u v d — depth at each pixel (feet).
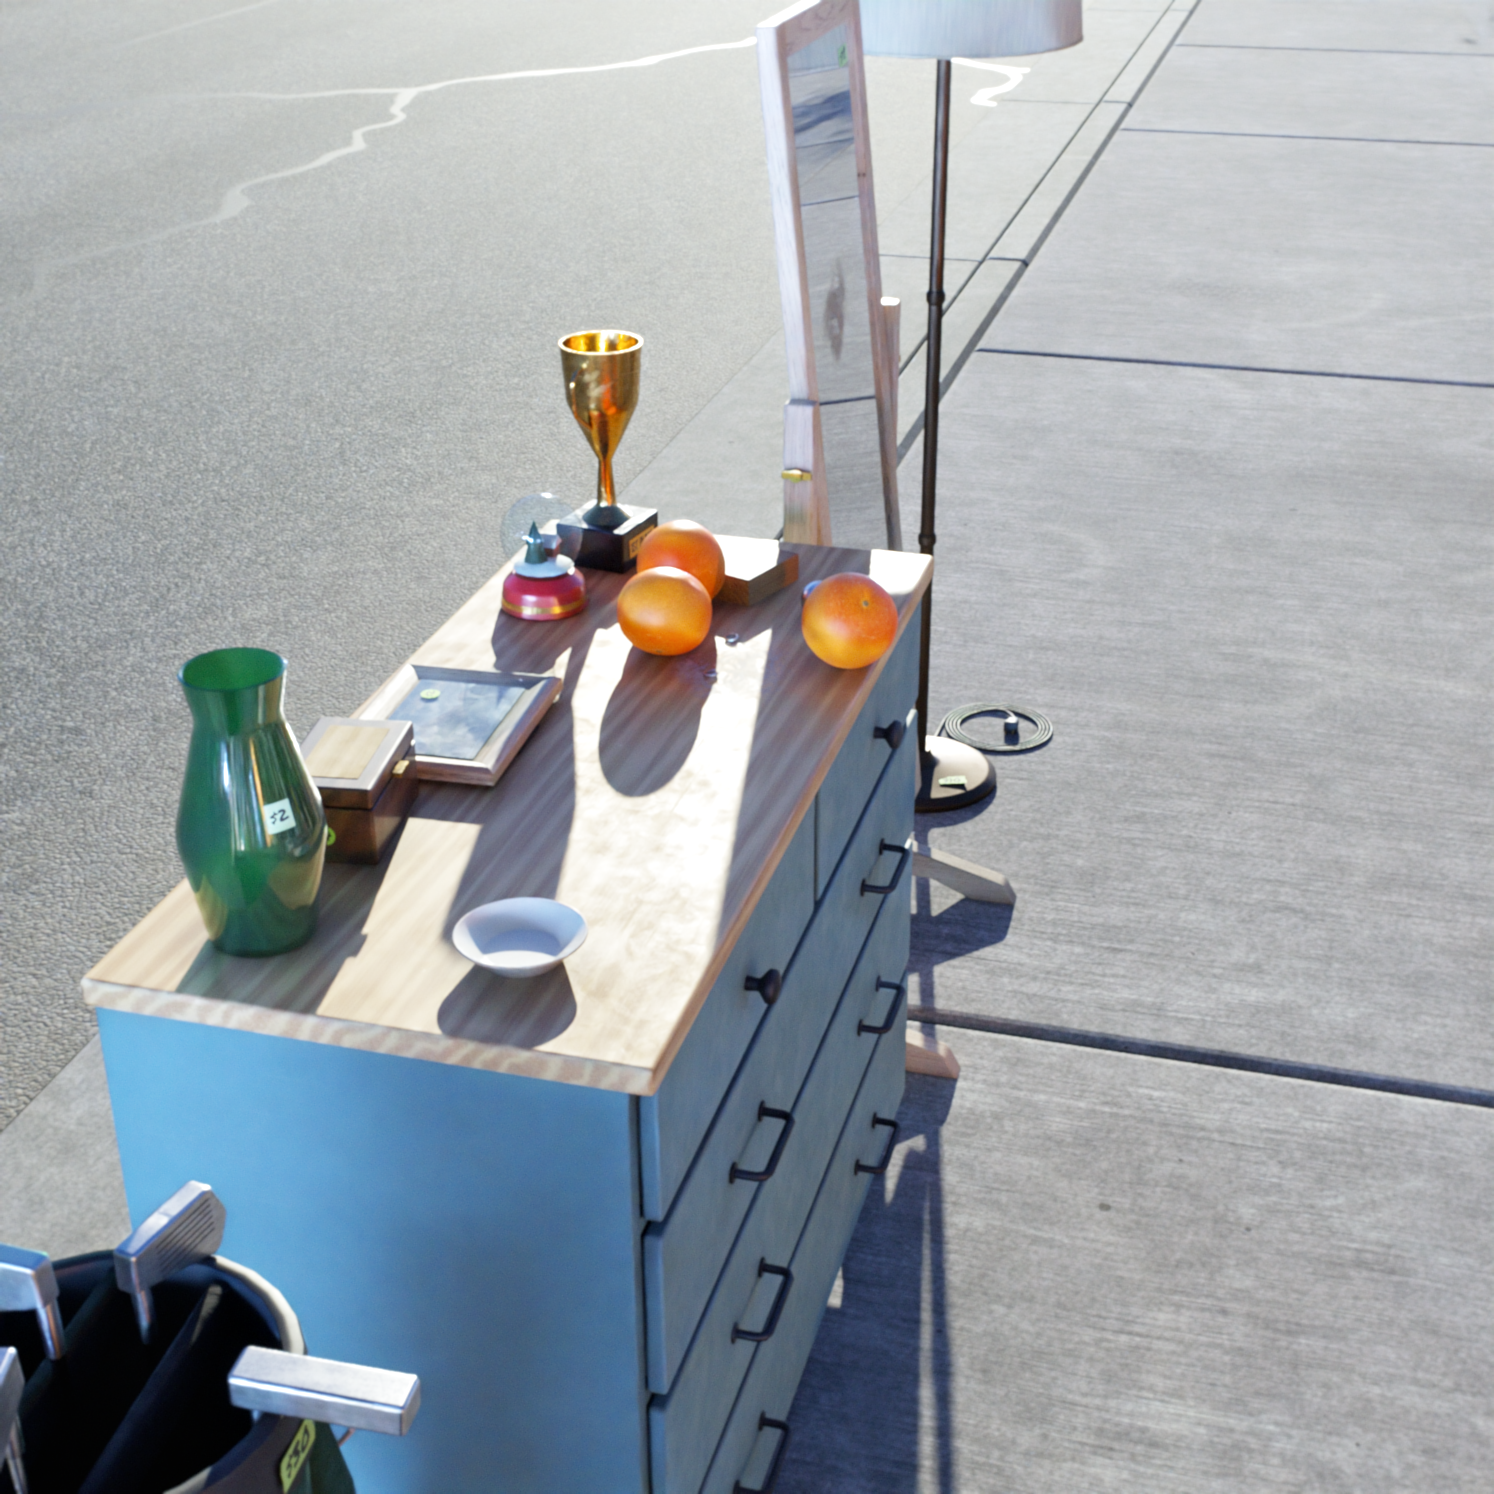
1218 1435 8.032
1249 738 13.246
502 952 5.717
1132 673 14.112
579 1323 5.768
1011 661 14.294
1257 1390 8.240
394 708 7.010
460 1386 5.995
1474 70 34.883
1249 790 12.633
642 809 6.486
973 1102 9.898
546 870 6.159
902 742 8.277
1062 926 11.278
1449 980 10.798
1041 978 10.832
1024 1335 8.515
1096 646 14.505
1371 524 16.535
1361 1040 10.330
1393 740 13.211
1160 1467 7.891
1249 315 21.877
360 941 5.820
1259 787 12.666
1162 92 33.329
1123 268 23.620
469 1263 5.782
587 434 8.059
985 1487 7.808
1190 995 10.687
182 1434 4.888
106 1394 4.812
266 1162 5.824
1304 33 38.521
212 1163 5.881
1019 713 13.562
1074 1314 8.623
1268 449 18.134
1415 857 11.913
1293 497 17.083
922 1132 9.697
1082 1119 9.778
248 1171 5.857
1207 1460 7.921
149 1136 5.901
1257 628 14.761
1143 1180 9.383
